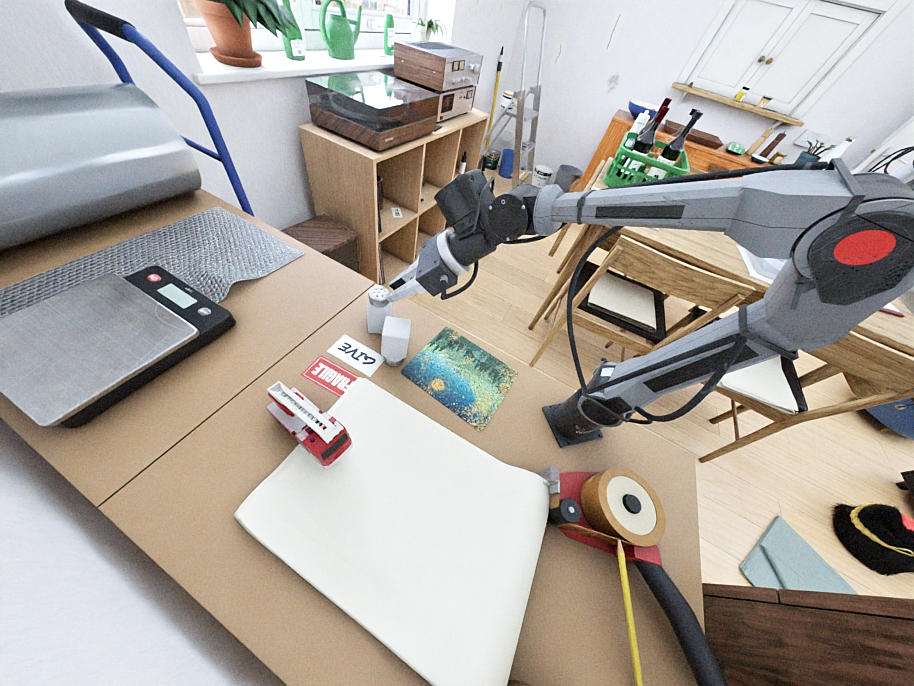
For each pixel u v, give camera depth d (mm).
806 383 1162
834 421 1679
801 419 1045
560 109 2662
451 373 552
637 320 1160
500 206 341
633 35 2177
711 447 1420
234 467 396
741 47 1993
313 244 1204
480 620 324
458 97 1511
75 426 386
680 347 327
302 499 383
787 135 2127
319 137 1133
